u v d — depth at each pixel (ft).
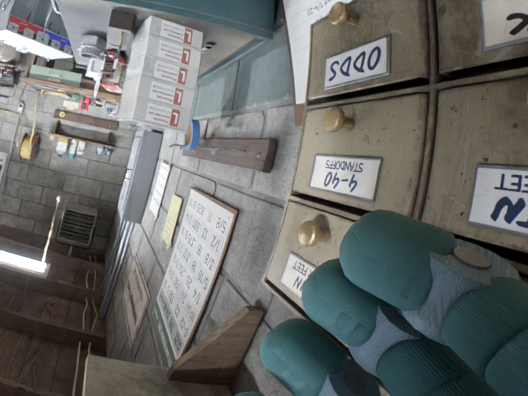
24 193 10.971
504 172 0.208
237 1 1.762
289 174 1.539
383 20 0.479
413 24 0.394
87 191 10.652
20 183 11.016
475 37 0.266
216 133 2.964
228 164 2.307
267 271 0.769
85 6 2.152
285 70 1.803
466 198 0.256
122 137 10.602
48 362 4.886
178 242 3.131
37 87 9.958
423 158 0.358
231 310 1.673
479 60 0.260
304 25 1.396
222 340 1.334
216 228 2.294
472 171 0.255
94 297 7.428
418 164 0.361
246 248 1.788
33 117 11.104
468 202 0.251
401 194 0.381
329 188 0.596
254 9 1.741
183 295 2.486
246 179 2.086
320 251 0.566
